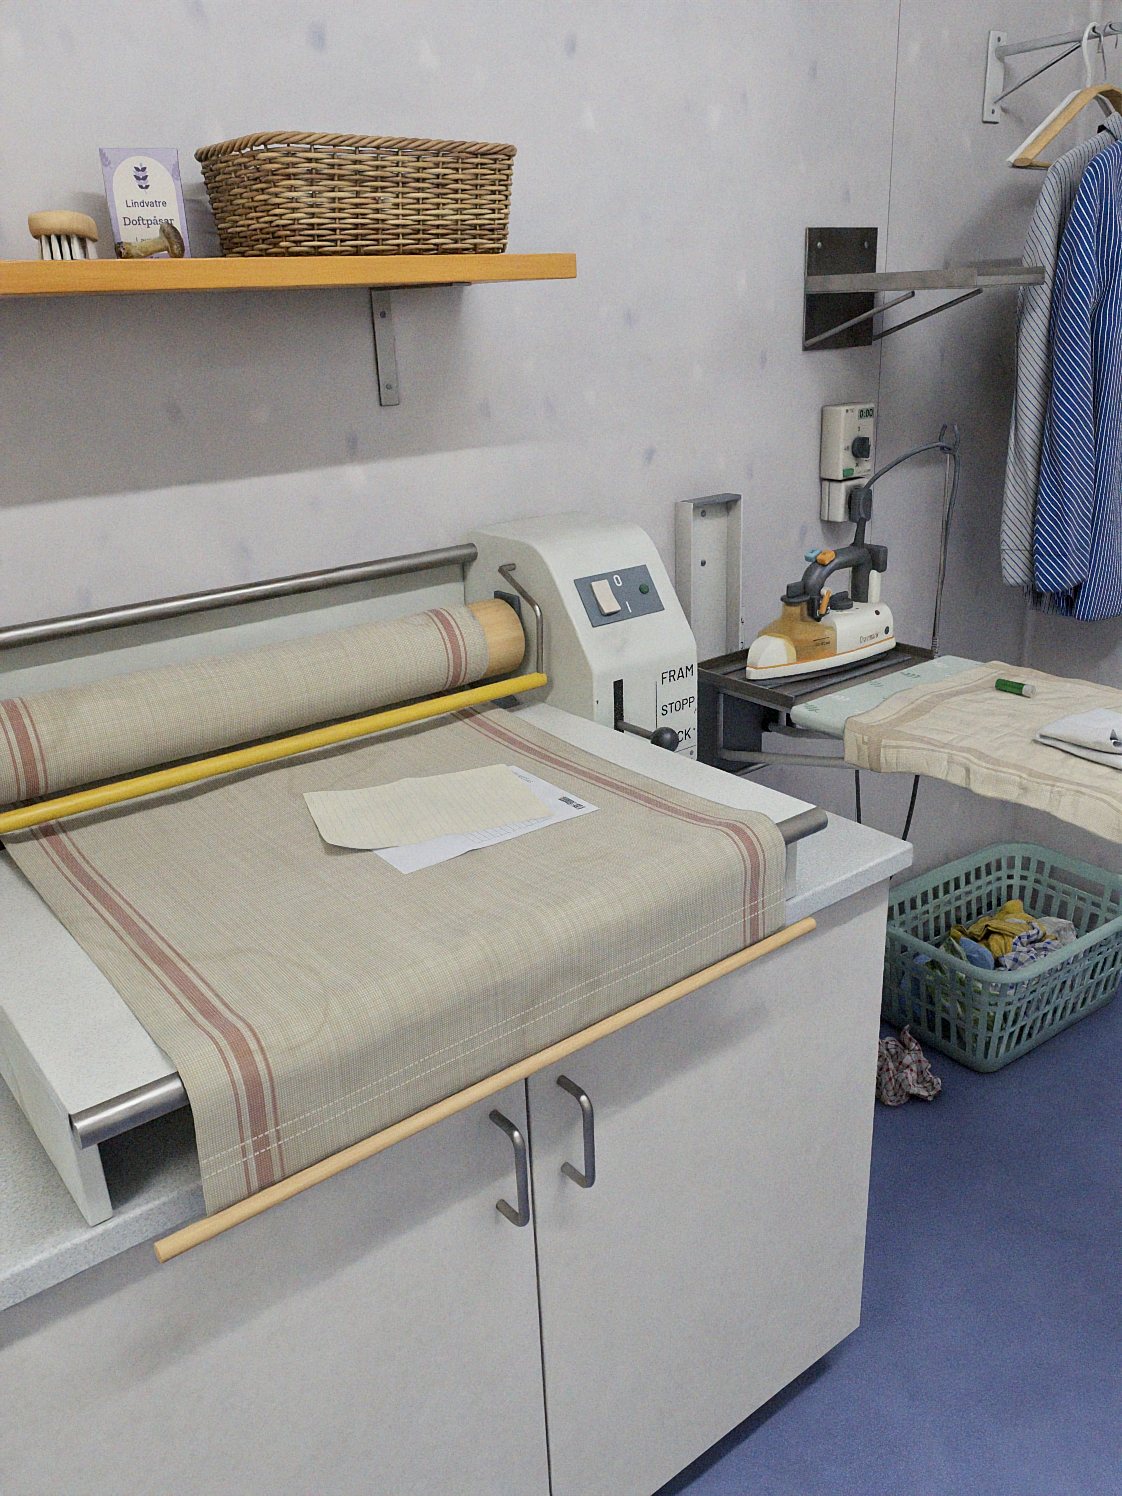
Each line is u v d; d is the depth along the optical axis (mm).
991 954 2315
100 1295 820
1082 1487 1427
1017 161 1731
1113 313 1733
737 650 1874
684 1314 1275
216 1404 908
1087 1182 1907
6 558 1204
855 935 1288
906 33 1795
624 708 1376
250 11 1212
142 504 1274
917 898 2382
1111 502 1863
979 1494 1424
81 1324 816
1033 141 1744
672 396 1696
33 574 1224
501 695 1344
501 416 1526
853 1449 1485
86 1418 839
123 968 880
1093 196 1648
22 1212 793
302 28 1248
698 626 1843
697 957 1027
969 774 1310
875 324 1922
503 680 1483
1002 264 2087
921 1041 2278
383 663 1286
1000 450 2230
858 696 1540
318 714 1259
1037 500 1820
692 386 1714
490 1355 1094
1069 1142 1997
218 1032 785
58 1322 805
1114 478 1851
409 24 1318
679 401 1707
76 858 1056
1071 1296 1695
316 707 1250
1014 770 1278
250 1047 779
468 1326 1064
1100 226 1685
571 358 1570
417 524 1491
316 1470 993
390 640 1298
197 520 1316
